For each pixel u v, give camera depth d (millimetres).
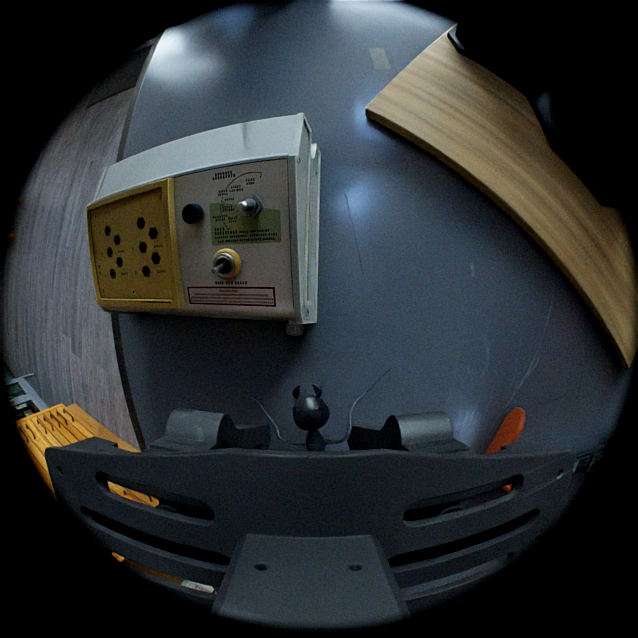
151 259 194
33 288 1540
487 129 188
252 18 226
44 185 1462
